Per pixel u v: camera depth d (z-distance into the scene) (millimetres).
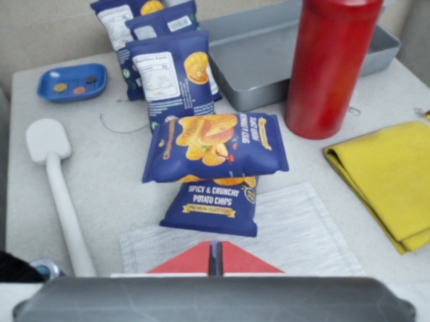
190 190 368
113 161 458
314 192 416
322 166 445
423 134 452
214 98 521
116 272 365
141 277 59
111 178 441
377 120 494
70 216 369
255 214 399
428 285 84
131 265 365
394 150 438
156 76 416
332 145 443
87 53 685
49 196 426
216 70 523
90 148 473
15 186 436
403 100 519
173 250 374
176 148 343
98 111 519
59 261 373
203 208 359
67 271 366
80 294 52
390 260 366
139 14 484
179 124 375
